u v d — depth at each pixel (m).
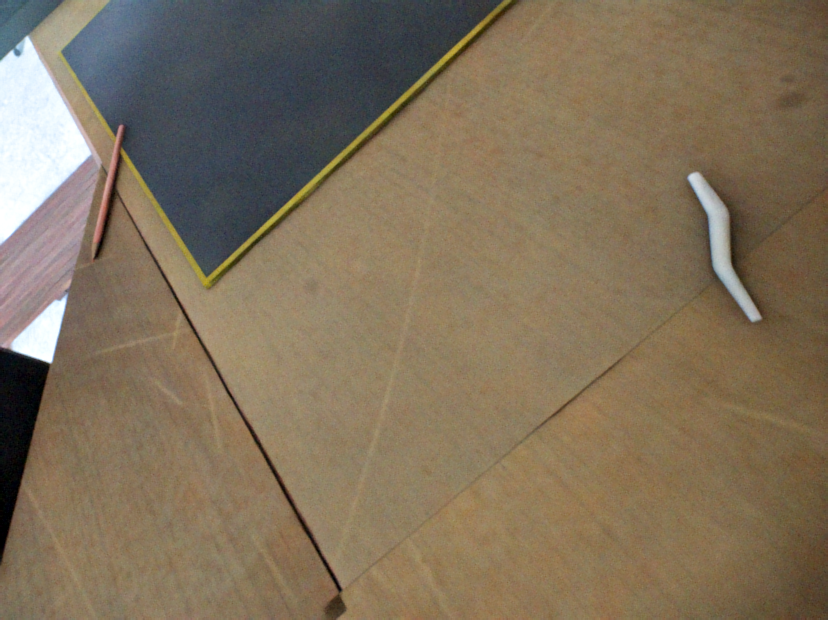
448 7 0.342
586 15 0.290
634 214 0.231
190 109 0.443
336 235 0.309
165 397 0.319
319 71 0.379
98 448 0.328
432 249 0.273
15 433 0.395
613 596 0.179
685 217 0.220
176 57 0.496
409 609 0.207
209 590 0.251
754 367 0.188
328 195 0.326
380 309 0.272
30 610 0.298
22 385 0.404
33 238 1.834
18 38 0.753
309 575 0.231
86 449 0.333
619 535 0.185
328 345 0.278
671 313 0.207
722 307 0.200
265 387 0.286
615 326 0.215
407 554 0.216
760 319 0.189
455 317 0.250
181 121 0.441
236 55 0.444
